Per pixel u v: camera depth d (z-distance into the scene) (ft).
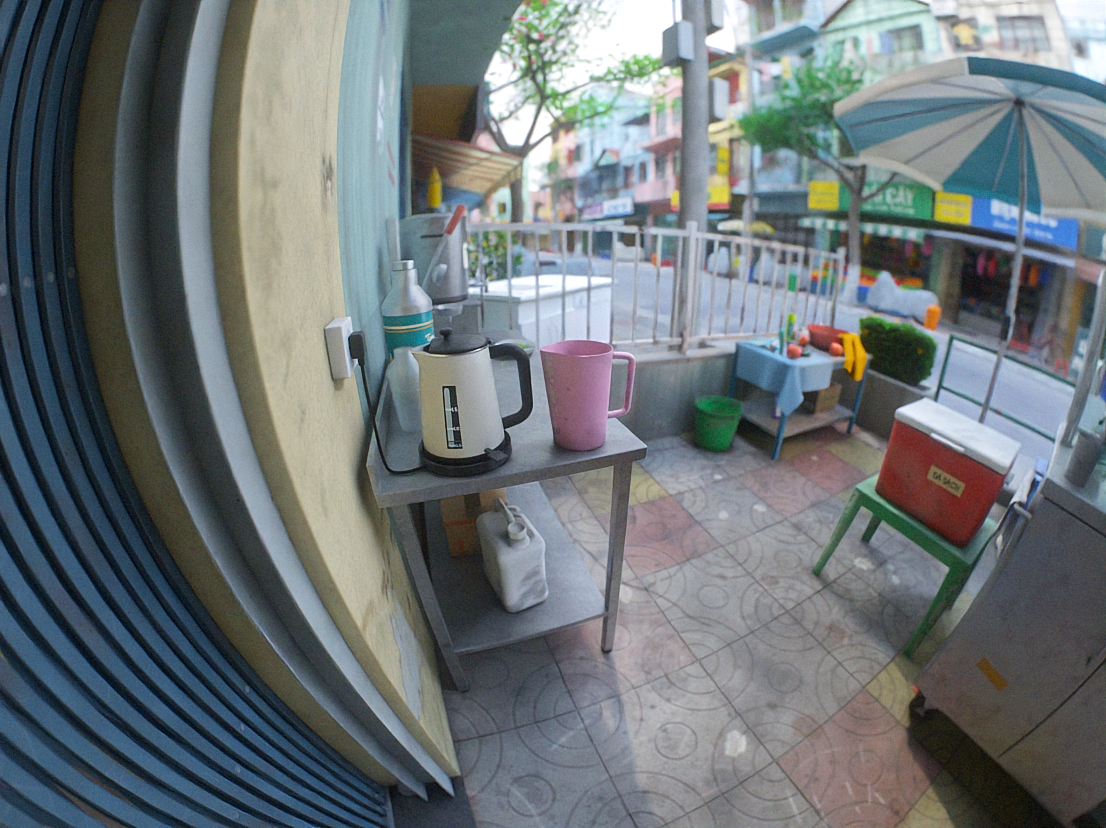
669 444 7.658
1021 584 1.494
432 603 2.488
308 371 1.391
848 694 2.733
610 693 3.106
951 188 6.135
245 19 0.496
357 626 1.372
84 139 0.360
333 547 1.348
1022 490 1.832
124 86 0.318
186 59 0.390
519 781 2.266
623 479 2.700
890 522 3.376
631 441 2.644
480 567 3.706
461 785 2.167
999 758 1.162
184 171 0.536
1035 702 1.085
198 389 0.838
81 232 0.477
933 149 5.261
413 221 3.875
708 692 3.051
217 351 0.795
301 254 1.324
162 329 0.728
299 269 1.305
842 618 3.637
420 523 5.300
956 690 1.808
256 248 0.881
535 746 2.583
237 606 1.114
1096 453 1.096
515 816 1.970
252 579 1.073
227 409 0.835
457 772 2.210
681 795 2.130
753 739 2.525
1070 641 0.989
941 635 3.025
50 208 0.323
